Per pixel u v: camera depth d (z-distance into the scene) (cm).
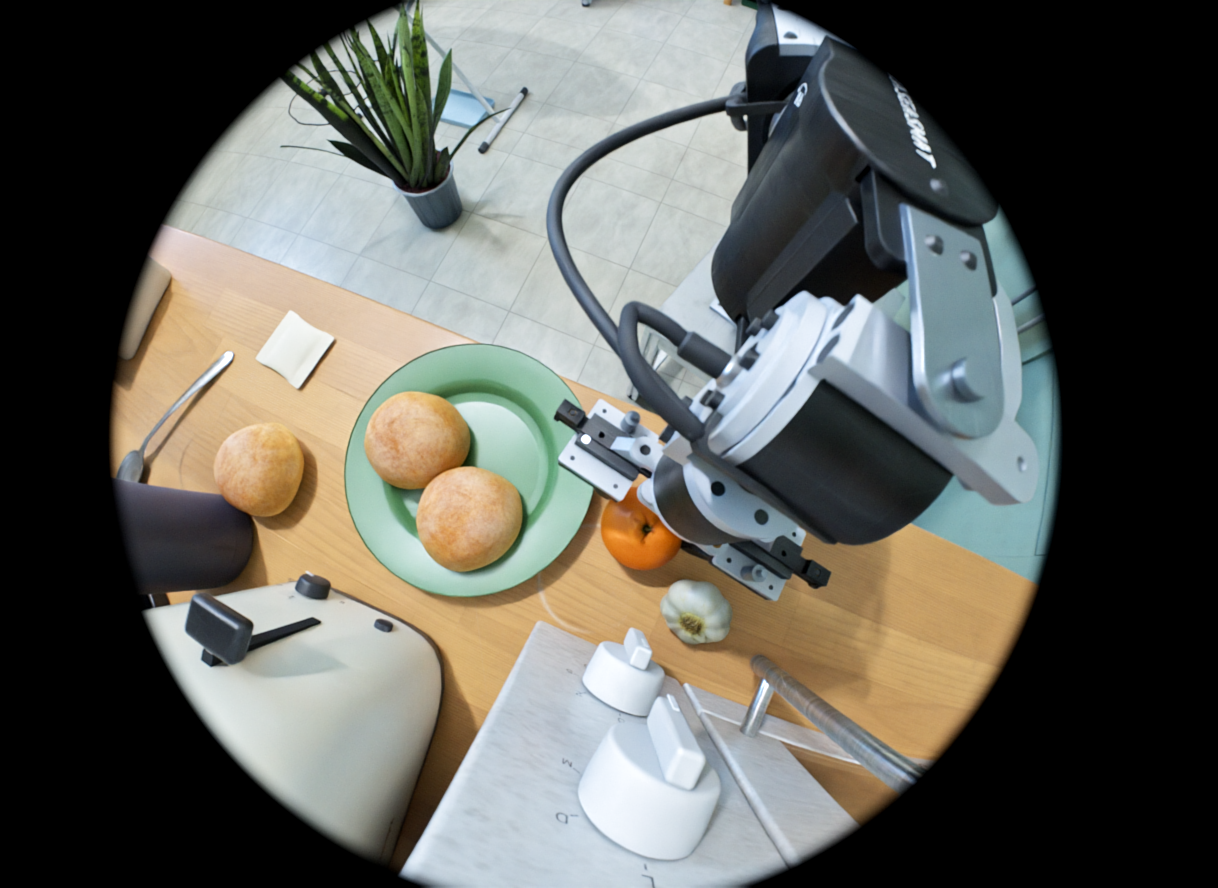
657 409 10.8
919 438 8.6
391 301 136.0
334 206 144.6
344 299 36.1
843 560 31.3
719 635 27.2
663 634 30.4
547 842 8.9
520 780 11.0
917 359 7.7
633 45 161.0
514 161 147.2
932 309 7.8
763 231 13.5
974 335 7.8
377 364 34.8
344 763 16.1
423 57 82.6
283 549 31.8
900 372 8.3
